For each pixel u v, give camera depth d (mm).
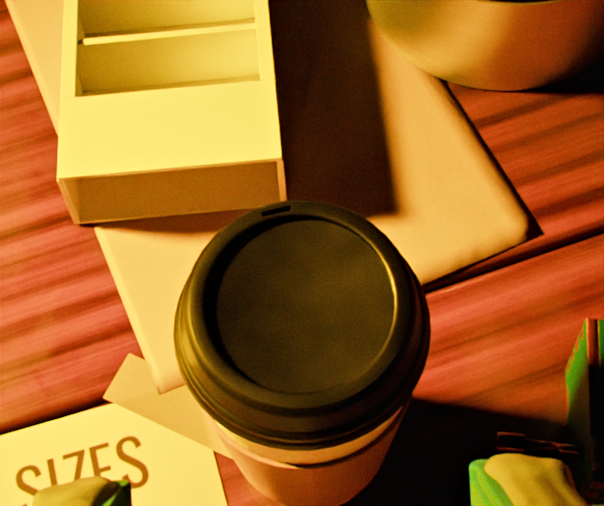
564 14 406
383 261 284
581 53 432
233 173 427
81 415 381
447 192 419
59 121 448
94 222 420
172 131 401
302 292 283
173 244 414
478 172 422
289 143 435
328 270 286
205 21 466
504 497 143
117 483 160
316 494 323
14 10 481
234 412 274
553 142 428
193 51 436
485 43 419
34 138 445
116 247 415
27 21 477
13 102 455
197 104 407
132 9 457
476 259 403
